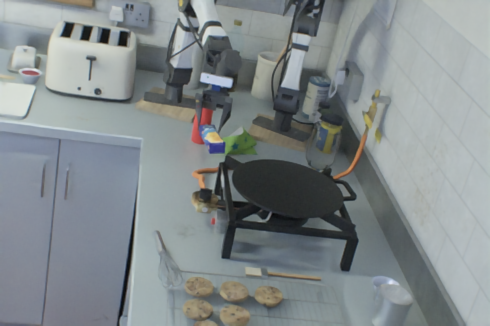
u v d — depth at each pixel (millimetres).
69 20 2627
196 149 2336
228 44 2219
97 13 2769
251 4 2808
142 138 2335
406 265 1897
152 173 2139
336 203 1893
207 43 2217
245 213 1805
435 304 1711
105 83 2497
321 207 1858
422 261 1805
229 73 2143
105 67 2472
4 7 2729
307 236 1988
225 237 1787
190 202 2032
